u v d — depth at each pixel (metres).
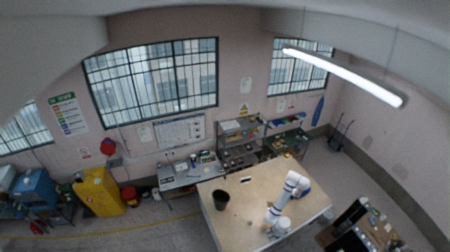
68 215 2.528
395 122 2.711
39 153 2.024
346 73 1.060
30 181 1.806
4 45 0.251
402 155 2.584
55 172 2.342
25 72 0.384
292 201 2.350
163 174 2.832
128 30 1.792
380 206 2.754
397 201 2.656
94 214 2.823
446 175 1.452
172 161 3.271
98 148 2.499
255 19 2.296
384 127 3.021
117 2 0.818
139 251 2.379
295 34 1.797
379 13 0.540
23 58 0.364
